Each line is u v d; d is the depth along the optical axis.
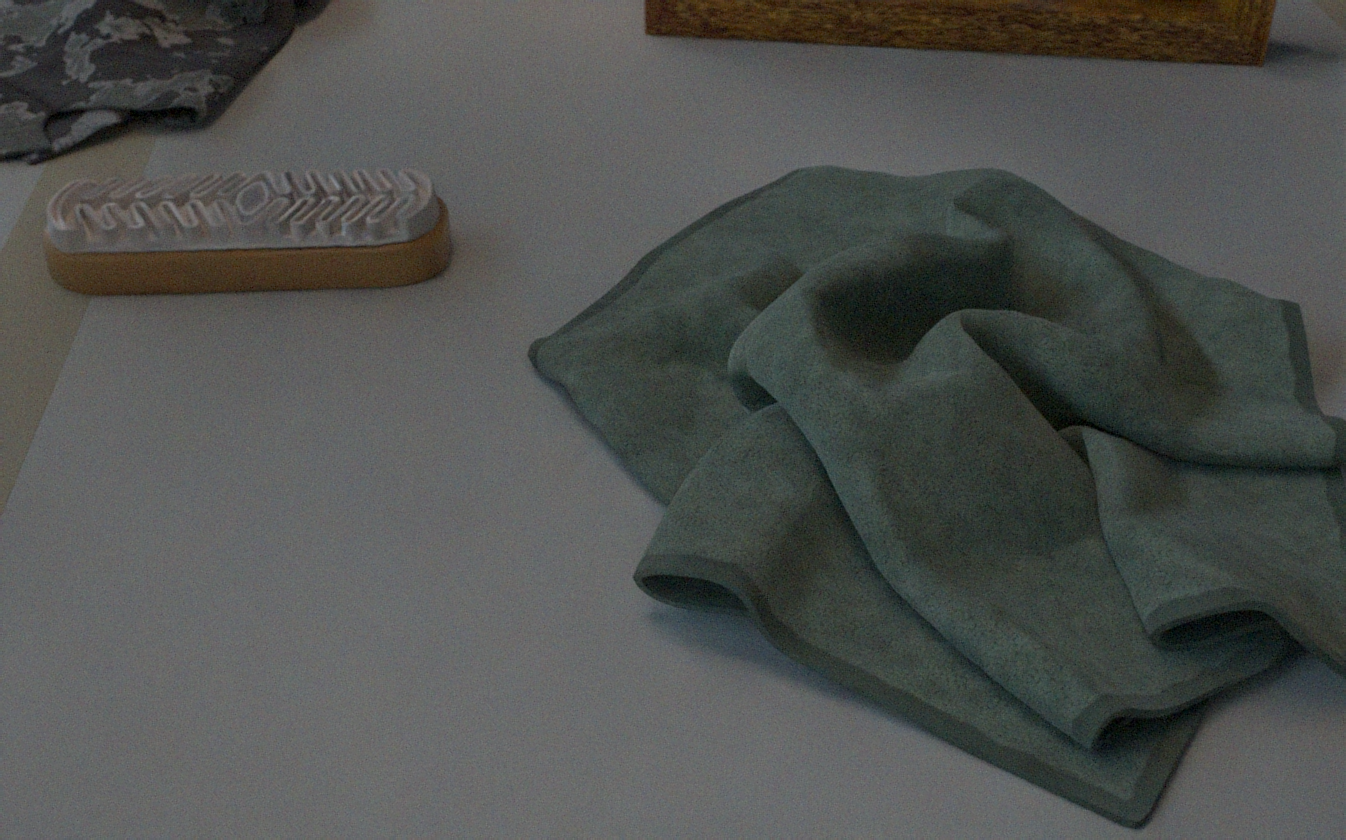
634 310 0.538
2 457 0.477
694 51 0.722
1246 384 0.504
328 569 0.437
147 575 0.435
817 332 0.444
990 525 0.426
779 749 0.385
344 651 0.411
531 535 0.449
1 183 0.617
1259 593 0.393
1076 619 0.409
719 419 0.483
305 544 0.445
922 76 0.701
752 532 0.413
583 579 0.434
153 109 0.650
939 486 0.423
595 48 0.725
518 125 0.660
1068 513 0.435
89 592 0.429
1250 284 0.560
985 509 0.426
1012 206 0.555
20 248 0.577
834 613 0.410
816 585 0.415
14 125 0.644
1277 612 0.390
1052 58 0.718
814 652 0.400
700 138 0.651
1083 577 0.424
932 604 0.403
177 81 0.660
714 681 0.403
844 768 0.380
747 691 0.401
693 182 0.620
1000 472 0.429
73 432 0.487
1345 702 0.398
